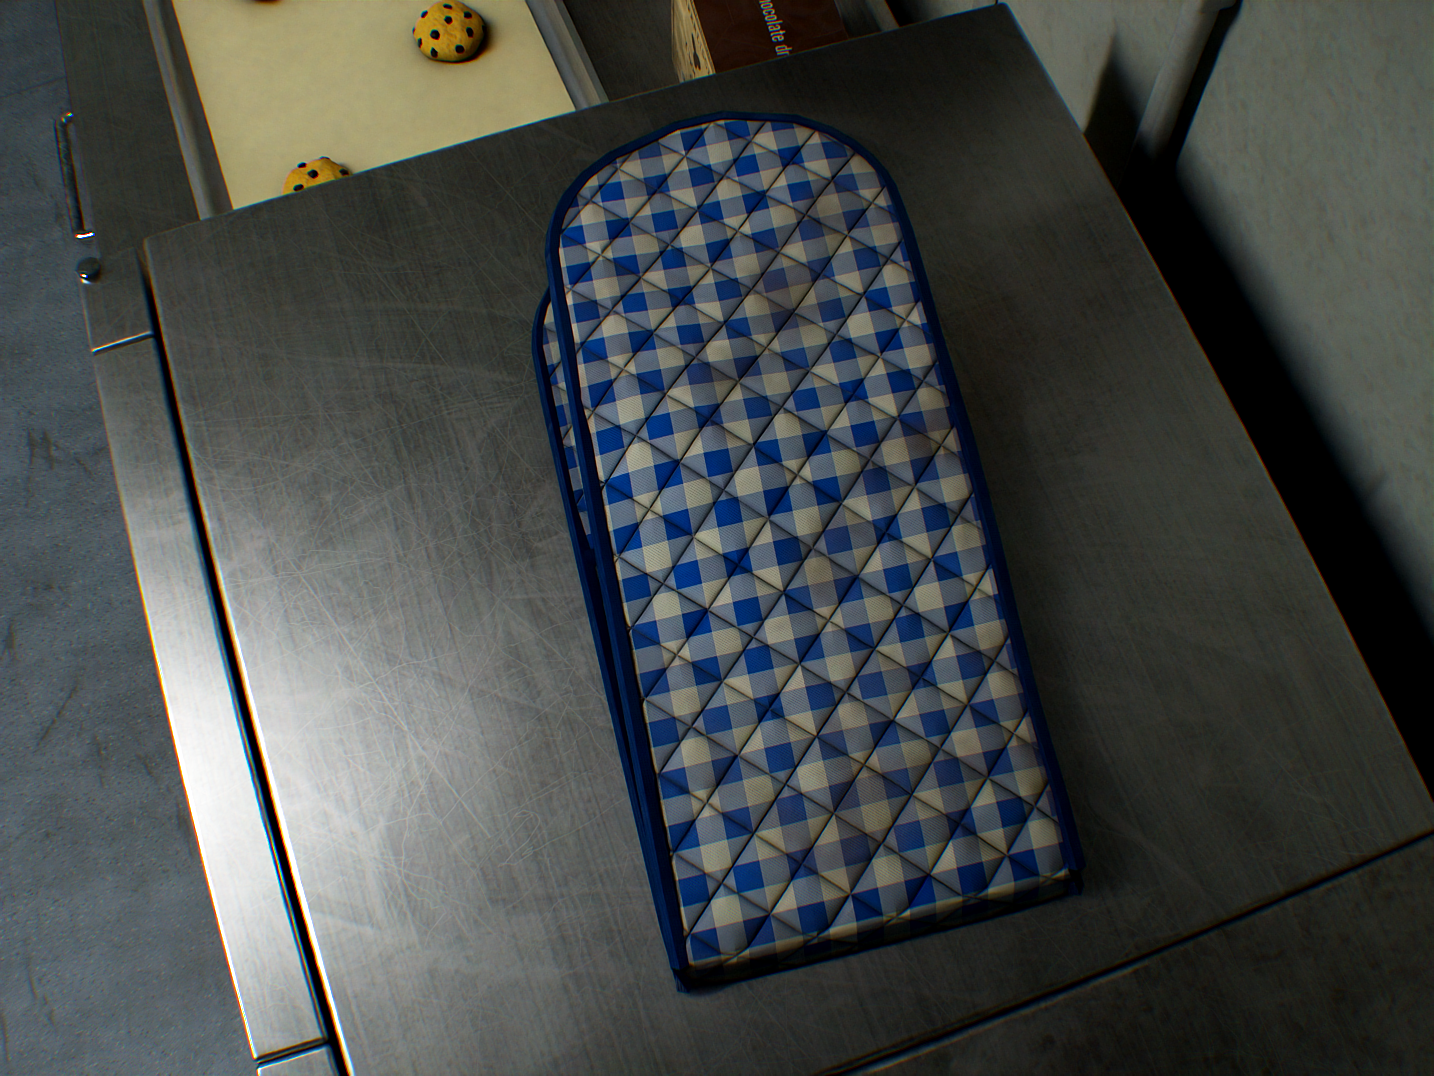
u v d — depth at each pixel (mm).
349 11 1349
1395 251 793
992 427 837
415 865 737
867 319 827
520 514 812
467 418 834
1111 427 838
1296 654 787
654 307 826
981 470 792
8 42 2490
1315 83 815
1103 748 765
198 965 1892
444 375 845
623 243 845
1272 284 924
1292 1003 714
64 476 2163
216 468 820
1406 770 762
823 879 714
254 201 1265
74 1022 1857
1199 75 928
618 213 854
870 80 931
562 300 825
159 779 1988
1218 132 928
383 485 818
